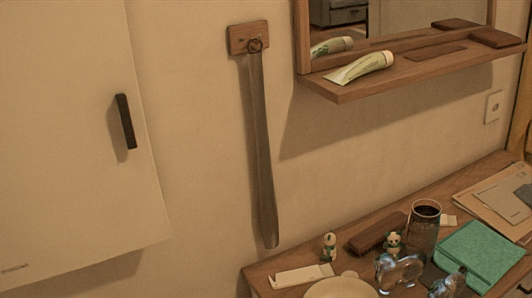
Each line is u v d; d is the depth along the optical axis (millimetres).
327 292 820
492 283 796
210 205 827
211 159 787
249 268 927
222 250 886
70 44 493
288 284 869
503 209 994
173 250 826
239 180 836
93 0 486
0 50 449
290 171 888
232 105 764
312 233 997
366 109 923
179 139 740
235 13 697
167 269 838
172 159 749
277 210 914
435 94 1018
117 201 610
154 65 667
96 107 542
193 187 792
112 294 797
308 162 902
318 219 987
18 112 490
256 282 888
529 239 896
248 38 714
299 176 906
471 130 1160
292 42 771
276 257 953
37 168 530
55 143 531
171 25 654
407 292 824
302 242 993
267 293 858
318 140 892
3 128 486
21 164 516
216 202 831
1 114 478
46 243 576
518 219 952
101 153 570
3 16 435
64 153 543
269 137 830
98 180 583
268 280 891
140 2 615
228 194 837
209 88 730
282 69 784
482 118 1168
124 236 639
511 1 1042
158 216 655
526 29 1128
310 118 859
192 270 870
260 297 858
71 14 479
